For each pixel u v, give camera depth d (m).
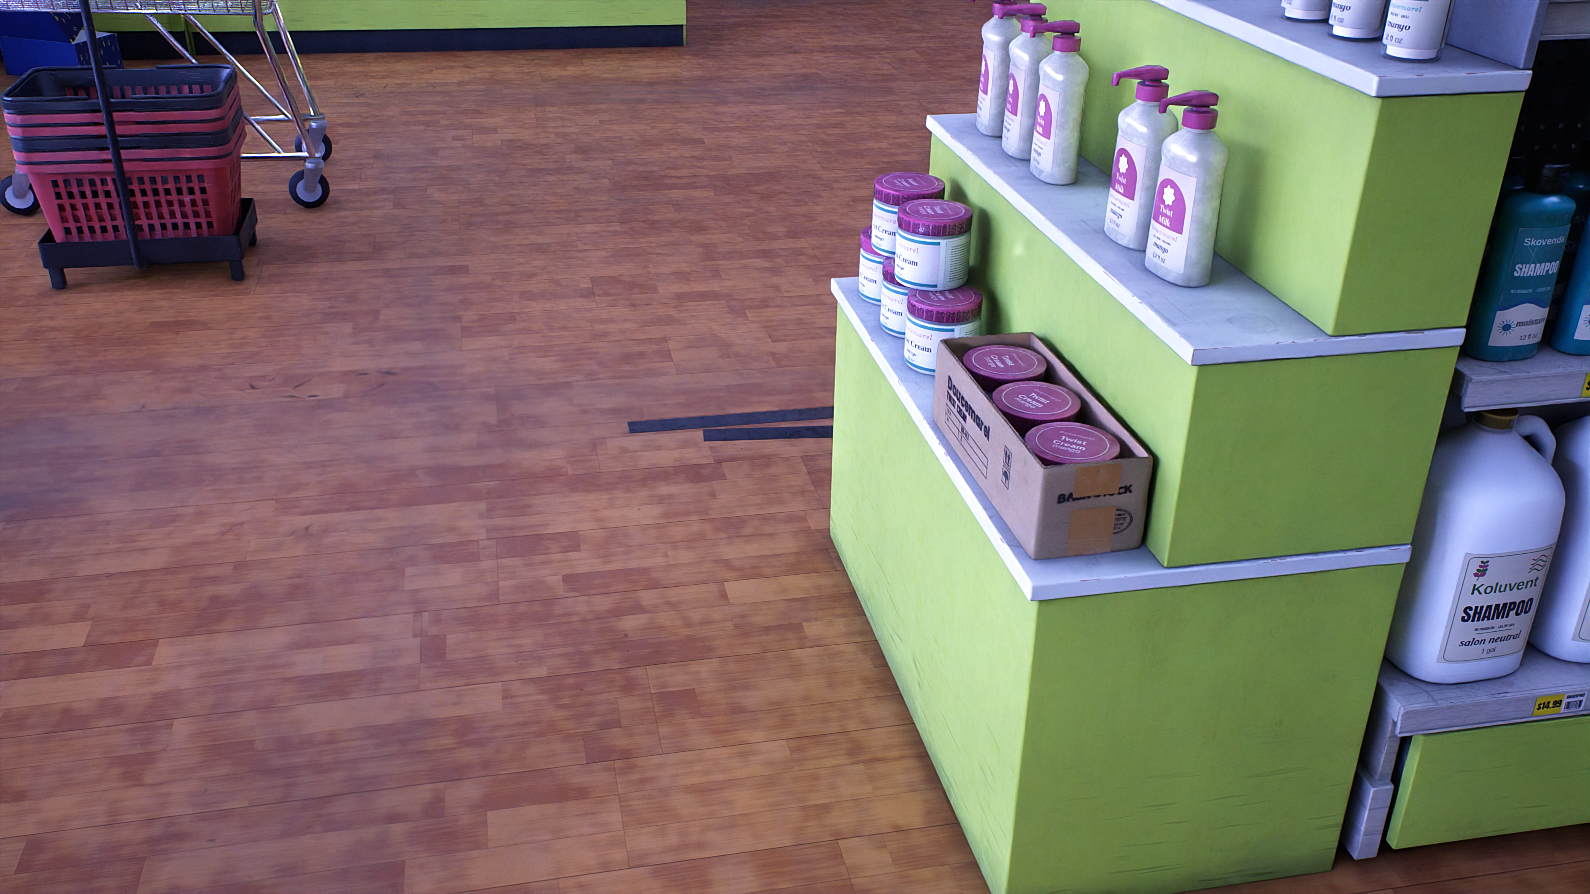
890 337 1.925
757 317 3.140
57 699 1.906
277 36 5.281
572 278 3.328
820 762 1.819
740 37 5.775
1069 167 1.737
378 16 5.308
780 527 2.337
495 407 2.712
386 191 3.880
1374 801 1.631
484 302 3.184
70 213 3.132
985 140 1.923
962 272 1.829
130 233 3.104
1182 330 1.343
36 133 3.022
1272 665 1.505
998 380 1.582
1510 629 1.571
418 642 2.033
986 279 1.866
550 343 2.988
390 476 2.464
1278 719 1.542
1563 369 1.423
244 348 2.932
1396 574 1.484
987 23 1.906
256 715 1.882
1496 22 1.275
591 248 3.514
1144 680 1.477
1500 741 1.607
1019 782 1.504
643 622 2.088
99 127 3.042
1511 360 1.437
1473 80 1.242
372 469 2.485
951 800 1.749
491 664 1.990
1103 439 1.450
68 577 2.166
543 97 4.835
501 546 2.267
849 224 3.718
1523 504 1.497
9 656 1.988
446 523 2.327
